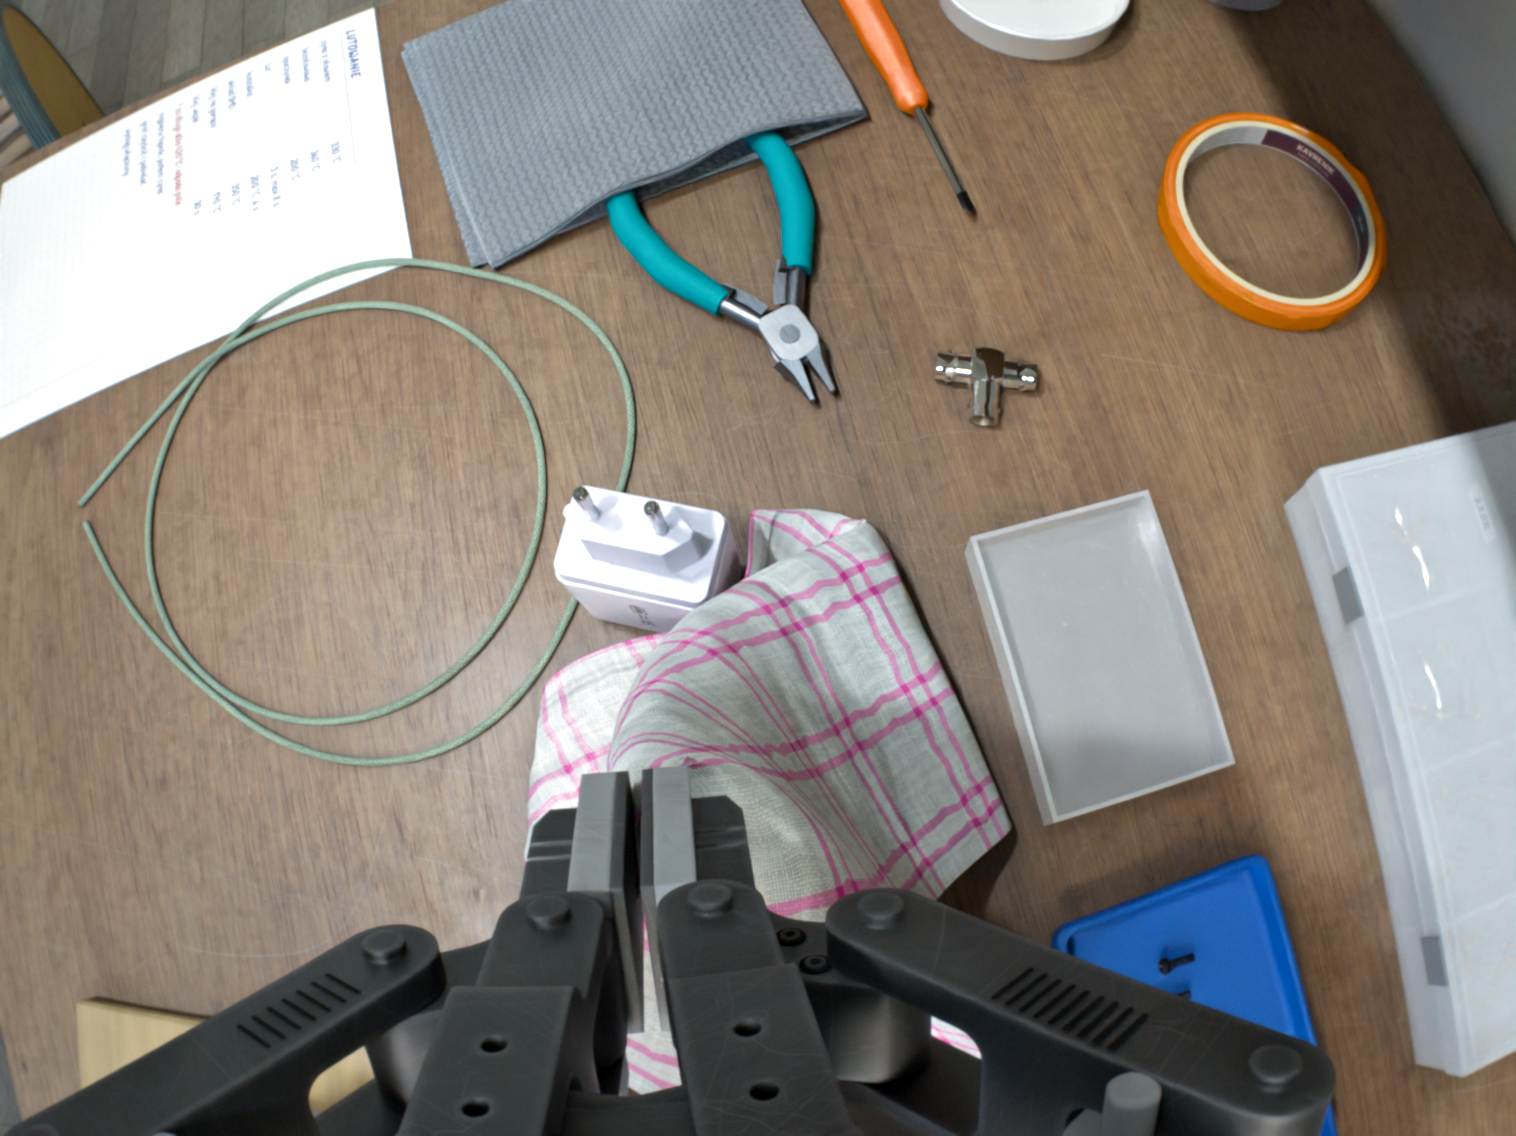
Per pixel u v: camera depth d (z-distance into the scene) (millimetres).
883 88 422
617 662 349
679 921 122
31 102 925
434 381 398
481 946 127
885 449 380
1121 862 338
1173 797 342
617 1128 90
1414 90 413
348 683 370
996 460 377
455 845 353
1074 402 381
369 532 384
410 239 417
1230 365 381
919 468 378
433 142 426
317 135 435
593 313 401
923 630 348
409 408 396
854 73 425
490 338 402
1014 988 105
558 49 431
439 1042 94
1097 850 339
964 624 362
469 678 368
